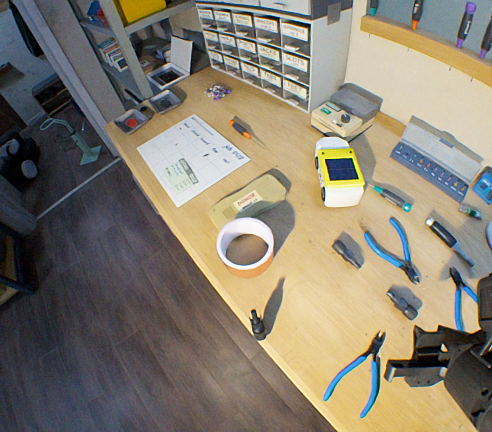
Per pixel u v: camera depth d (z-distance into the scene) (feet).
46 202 6.405
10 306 4.607
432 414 0.656
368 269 1.170
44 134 8.925
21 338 4.092
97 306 4.327
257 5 1.559
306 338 1.052
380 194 1.376
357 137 1.707
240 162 1.772
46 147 8.236
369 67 1.668
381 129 1.707
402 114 1.667
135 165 2.002
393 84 1.578
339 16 1.400
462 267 1.008
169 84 2.957
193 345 3.648
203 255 1.429
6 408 3.121
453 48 0.913
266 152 1.793
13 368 3.680
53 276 4.905
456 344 0.461
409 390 0.767
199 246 1.468
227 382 3.209
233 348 3.513
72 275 4.836
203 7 2.180
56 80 8.845
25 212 5.665
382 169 1.502
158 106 2.413
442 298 0.961
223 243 1.340
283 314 1.147
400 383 0.801
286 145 1.795
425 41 1.026
